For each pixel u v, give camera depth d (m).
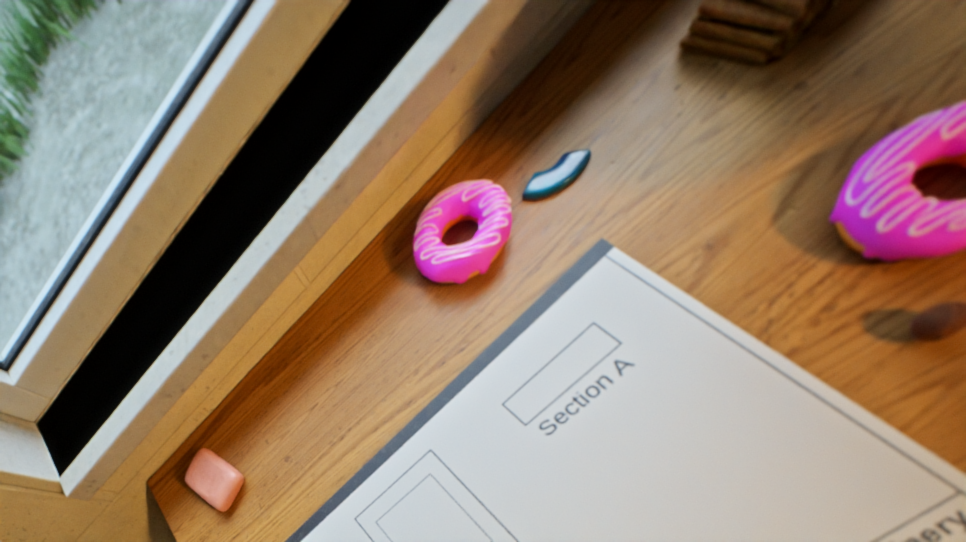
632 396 0.360
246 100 0.403
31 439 0.550
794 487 0.311
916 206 0.271
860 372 0.302
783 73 0.330
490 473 0.408
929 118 0.274
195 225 0.454
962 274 0.283
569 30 0.403
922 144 0.272
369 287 0.484
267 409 0.540
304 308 0.521
